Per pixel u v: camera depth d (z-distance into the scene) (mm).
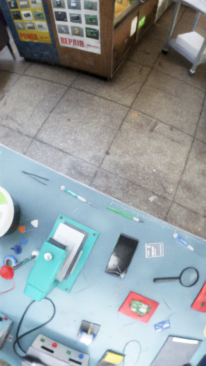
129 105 1713
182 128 1665
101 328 619
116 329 618
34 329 583
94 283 665
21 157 777
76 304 643
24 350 577
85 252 679
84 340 552
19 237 701
